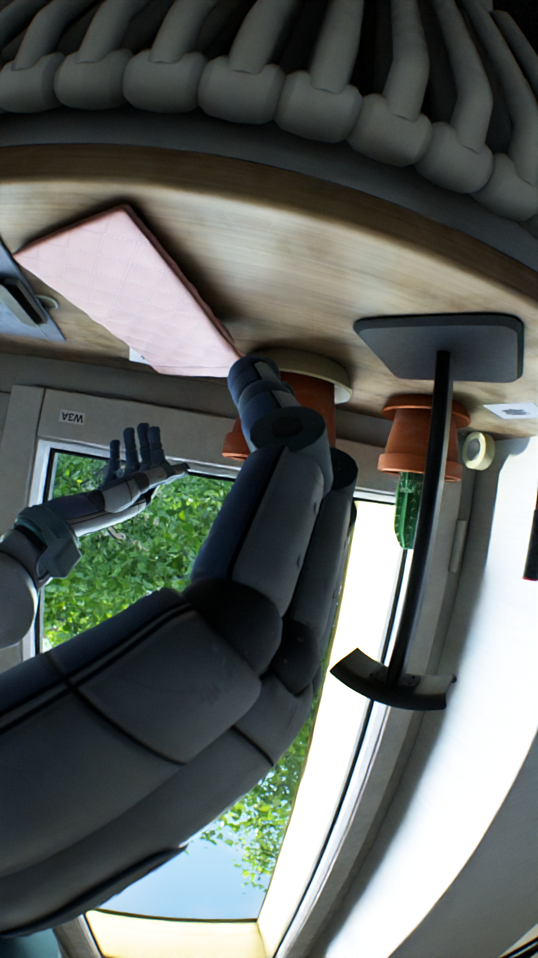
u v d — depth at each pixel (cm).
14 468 43.6
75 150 12.8
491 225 34.5
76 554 23.9
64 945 36.1
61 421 45.1
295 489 5.8
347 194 15.5
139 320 24.6
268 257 19.1
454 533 56.6
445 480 45.0
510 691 41.9
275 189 14.7
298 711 5.6
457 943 35.4
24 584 24.2
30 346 40.9
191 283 23.1
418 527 25.5
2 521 43.0
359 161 31.2
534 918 42.9
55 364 47.0
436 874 36.9
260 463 6.0
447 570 56.3
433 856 40.0
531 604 43.3
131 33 16.8
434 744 52.8
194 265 20.7
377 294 21.2
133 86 17.5
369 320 24.5
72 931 36.7
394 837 51.3
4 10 9.8
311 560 7.0
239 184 14.4
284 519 5.4
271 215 15.4
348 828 52.3
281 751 5.4
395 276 18.8
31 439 44.2
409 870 42.8
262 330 29.9
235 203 14.8
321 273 20.0
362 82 27.1
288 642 5.8
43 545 27.8
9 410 43.5
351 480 8.6
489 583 52.4
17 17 11.2
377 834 55.9
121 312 23.9
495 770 38.4
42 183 12.8
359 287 20.8
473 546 58.1
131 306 22.8
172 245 18.7
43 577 21.8
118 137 26.2
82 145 12.8
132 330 26.3
